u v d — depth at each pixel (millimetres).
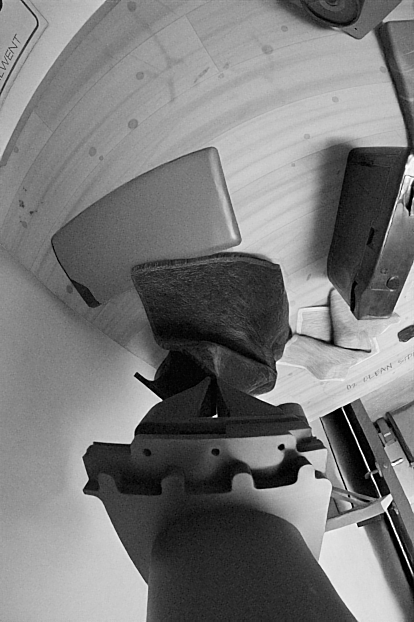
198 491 51
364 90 69
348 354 237
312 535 69
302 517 65
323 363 243
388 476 690
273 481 62
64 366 110
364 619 271
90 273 100
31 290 84
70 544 54
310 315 212
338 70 57
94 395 133
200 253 128
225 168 98
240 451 59
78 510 74
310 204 133
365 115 85
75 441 99
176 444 51
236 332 191
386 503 373
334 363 239
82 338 137
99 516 87
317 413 386
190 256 127
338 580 313
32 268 72
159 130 62
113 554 77
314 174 117
